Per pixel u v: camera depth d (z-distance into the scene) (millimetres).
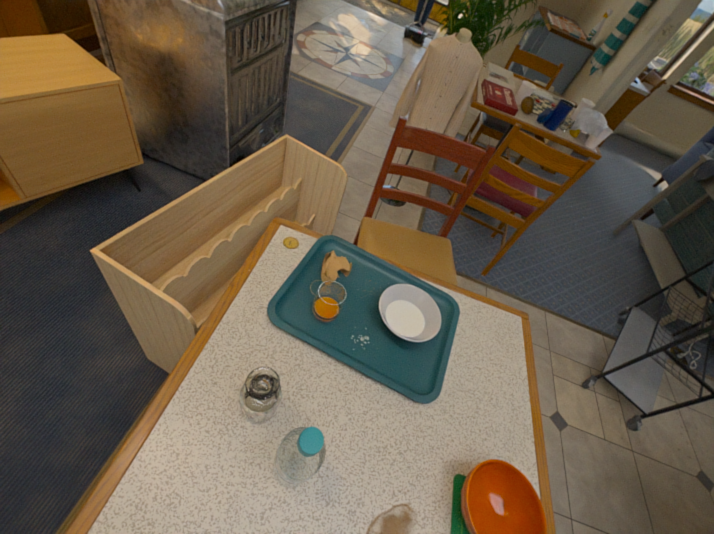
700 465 1681
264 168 1272
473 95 1886
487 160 1262
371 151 2646
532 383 788
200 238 1143
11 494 965
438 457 627
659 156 4629
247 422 575
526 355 835
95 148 1408
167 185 1846
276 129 2310
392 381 672
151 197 1765
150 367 1268
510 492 593
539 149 1468
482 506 586
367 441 609
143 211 1696
